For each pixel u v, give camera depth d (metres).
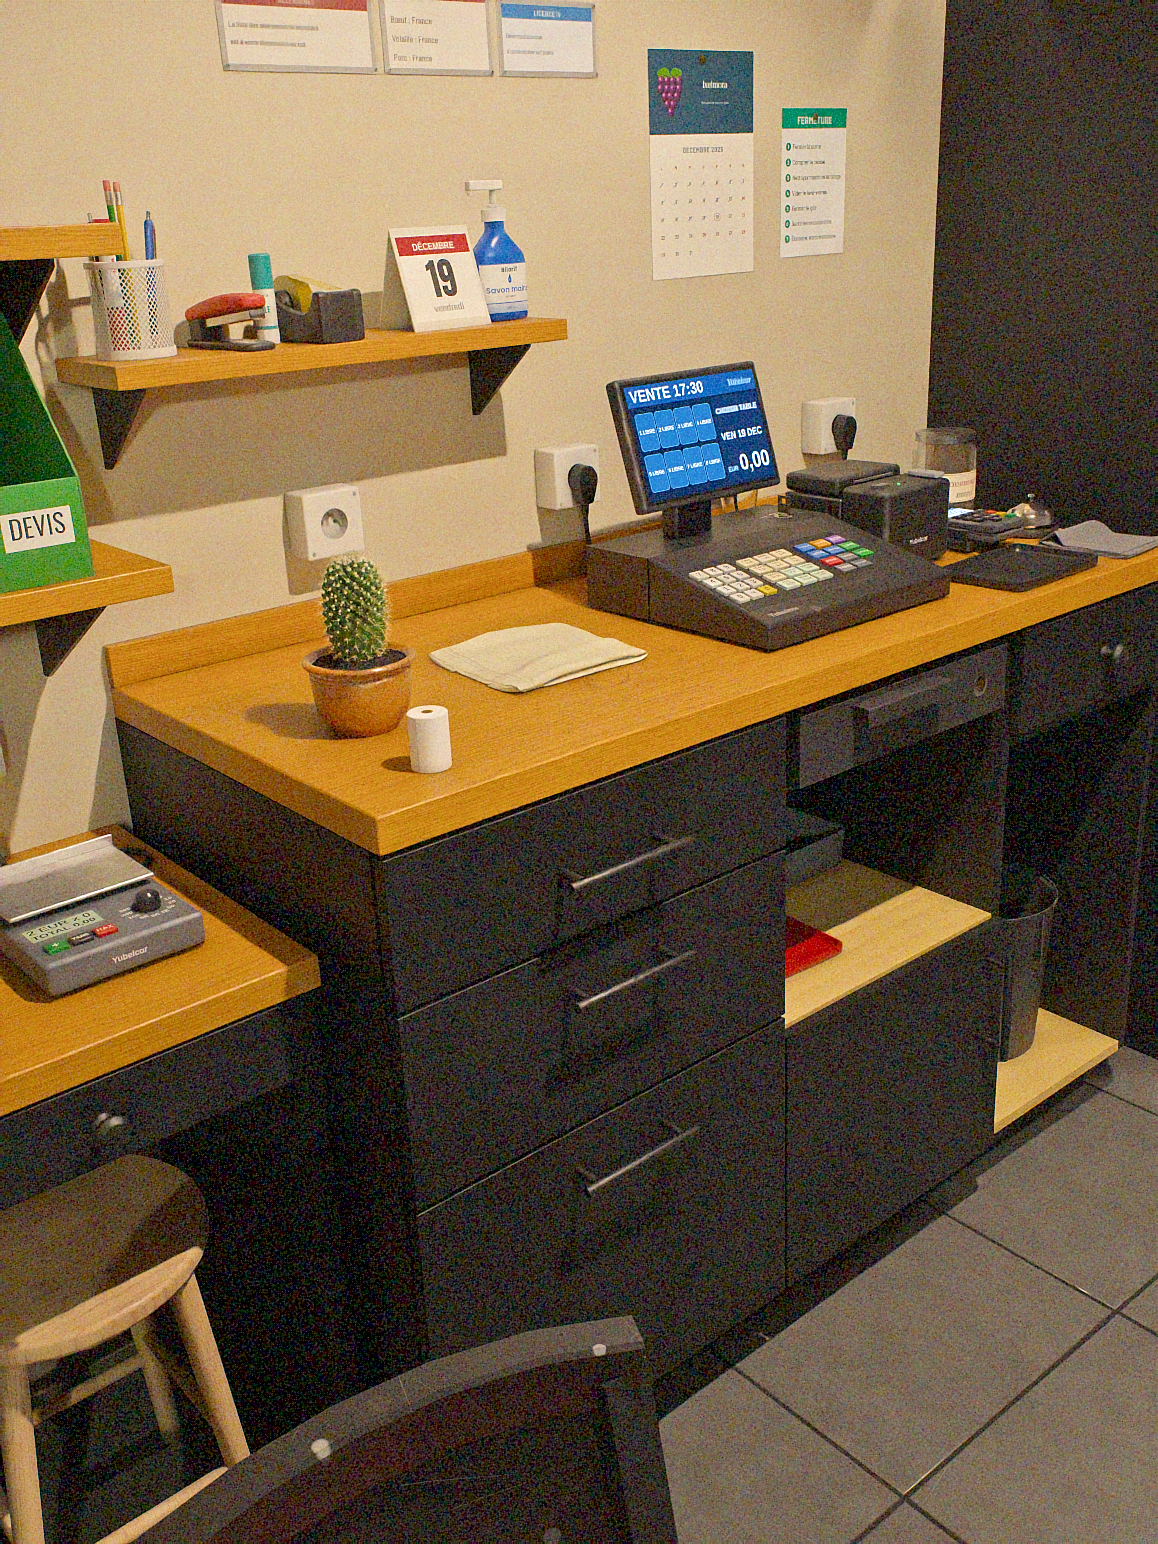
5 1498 1.581
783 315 2.328
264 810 1.505
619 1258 1.704
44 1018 1.357
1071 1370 1.937
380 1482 0.808
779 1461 1.819
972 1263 2.133
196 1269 1.941
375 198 1.821
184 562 1.773
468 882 1.416
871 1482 1.785
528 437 2.061
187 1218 1.598
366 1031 1.455
